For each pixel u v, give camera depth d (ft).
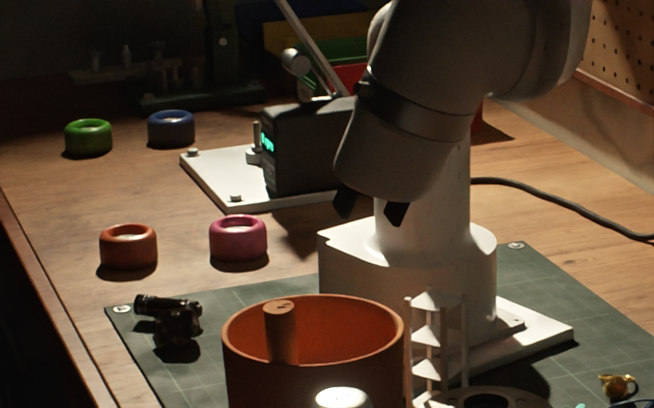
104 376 4.506
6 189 5.990
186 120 6.459
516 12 3.489
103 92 7.219
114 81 7.390
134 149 6.434
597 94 6.210
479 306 4.570
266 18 7.456
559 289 5.074
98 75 7.345
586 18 4.334
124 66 7.440
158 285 5.123
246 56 7.627
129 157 6.339
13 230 5.589
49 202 5.853
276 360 3.734
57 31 9.017
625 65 5.814
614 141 6.144
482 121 6.775
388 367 3.826
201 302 4.970
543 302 4.978
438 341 4.039
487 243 4.631
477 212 5.751
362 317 4.080
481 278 4.547
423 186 3.658
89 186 6.016
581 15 4.305
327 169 5.812
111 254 5.210
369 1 8.273
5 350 9.148
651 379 4.480
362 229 4.734
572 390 4.417
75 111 6.942
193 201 5.858
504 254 5.348
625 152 6.079
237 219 5.405
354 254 4.550
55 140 6.555
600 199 5.881
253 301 4.979
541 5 3.556
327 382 3.733
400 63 3.468
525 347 4.595
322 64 5.939
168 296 5.041
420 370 4.096
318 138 5.759
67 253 5.380
